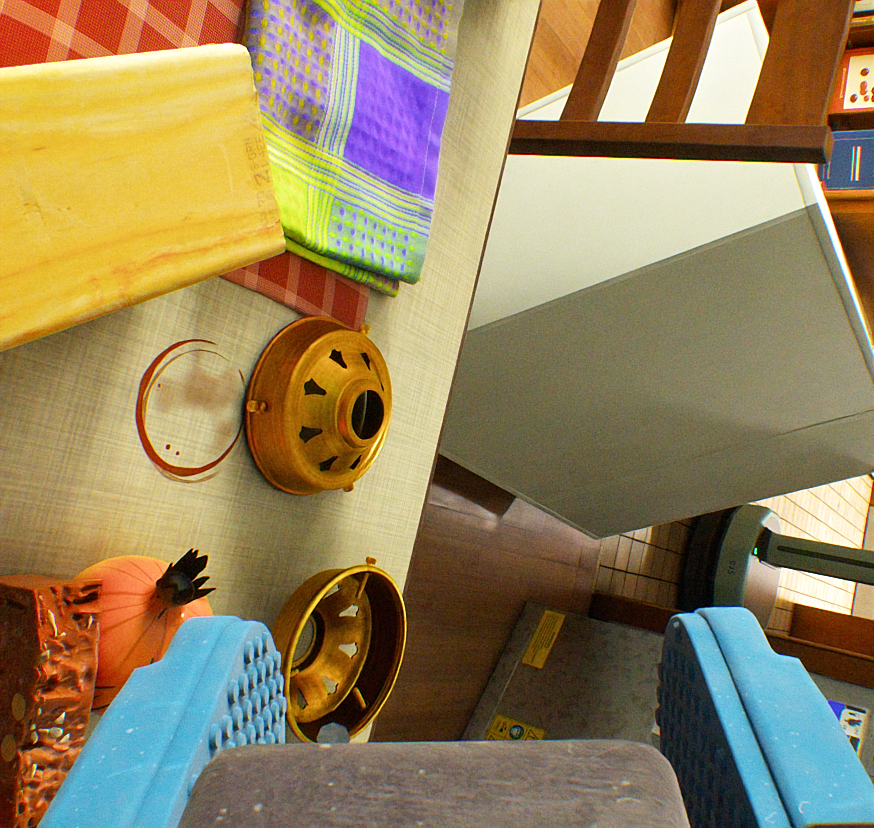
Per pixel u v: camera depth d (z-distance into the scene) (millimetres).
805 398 1656
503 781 57
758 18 1246
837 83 2529
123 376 447
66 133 312
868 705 2295
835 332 1433
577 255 1269
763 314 1360
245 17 479
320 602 572
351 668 588
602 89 991
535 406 1582
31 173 304
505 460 1799
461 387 1490
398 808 55
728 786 102
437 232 645
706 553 3253
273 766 59
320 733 64
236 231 377
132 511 460
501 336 1349
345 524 598
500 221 1359
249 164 379
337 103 528
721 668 113
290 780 58
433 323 653
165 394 469
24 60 389
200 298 480
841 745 99
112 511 451
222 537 512
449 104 639
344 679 584
